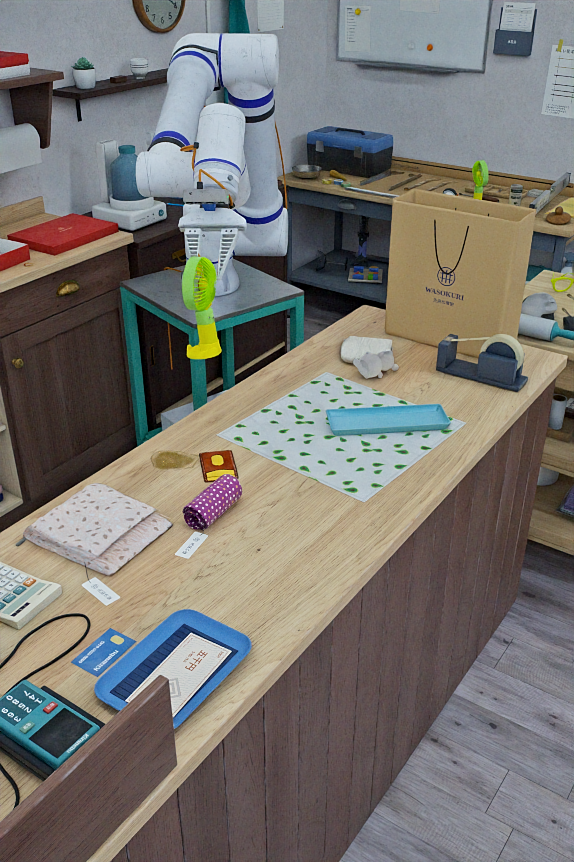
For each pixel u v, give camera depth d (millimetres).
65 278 2857
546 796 2106
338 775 1700
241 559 1481
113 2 3240
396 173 4322
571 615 2654
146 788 1069
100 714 1192
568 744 2239
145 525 1521
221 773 1257
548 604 2697
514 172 4184
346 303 4817
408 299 2201
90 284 2960
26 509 3073
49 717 1140
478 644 2363
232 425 1874
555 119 3968
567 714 2323
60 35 3087
